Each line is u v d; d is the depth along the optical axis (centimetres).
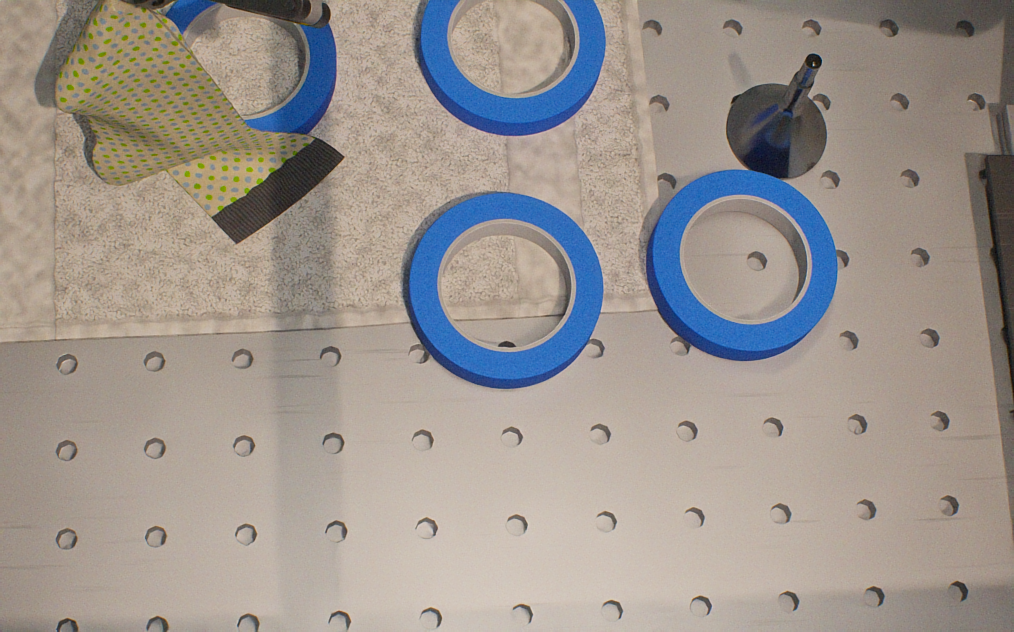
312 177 118.6
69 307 115.4
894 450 117.2
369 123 120.4
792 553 114.8
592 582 113.4
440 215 119.0
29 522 111.8
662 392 117.2
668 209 118.0
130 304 115.8
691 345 118.2
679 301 116.3
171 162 112.9
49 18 120.9
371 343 116.7
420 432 115.9
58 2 121.3
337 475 114.1
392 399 115.7
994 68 125.5
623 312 118.3
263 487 113.6
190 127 108.0
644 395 117.0
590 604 113.0
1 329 114.7
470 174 119.9
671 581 113.8
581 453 115.7
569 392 116.7
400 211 118.8
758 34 124.8
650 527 114.6
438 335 114.5
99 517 112.2
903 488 116.5
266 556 112.4
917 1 126.5
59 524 111.9
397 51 122.0
